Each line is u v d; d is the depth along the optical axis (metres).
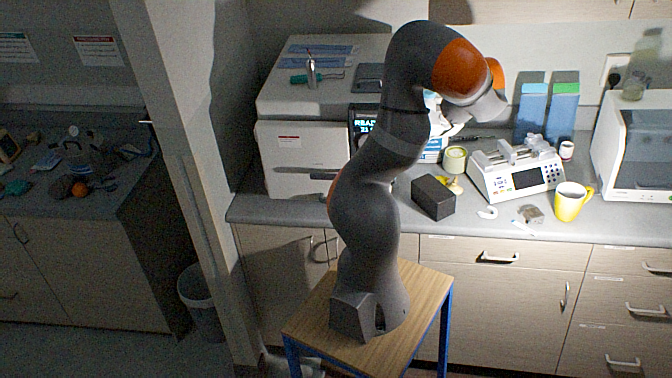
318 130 1.684
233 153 2.007
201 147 1.734
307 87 1.742
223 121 1.901
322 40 1.998
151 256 2.361
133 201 2.201
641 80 1.755
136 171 2.274
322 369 2.477
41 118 2.590
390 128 1.246
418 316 1.591
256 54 2.200
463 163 1.982
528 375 2.374
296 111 1.706
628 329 1.997
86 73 2.404
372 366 1.481
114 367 2.588
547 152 1.879
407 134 1.241
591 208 1.816
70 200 2.162
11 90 2.499
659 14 1.543
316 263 2.059
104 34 2.264
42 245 2.303
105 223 2.147
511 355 2.214
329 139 1.698
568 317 2.012
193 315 2.513
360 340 1.532
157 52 1.465
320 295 1.682
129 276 2.345
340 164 1.755
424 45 1.167
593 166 1.978
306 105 1.685
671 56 1.941
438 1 1.613
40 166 2.345
